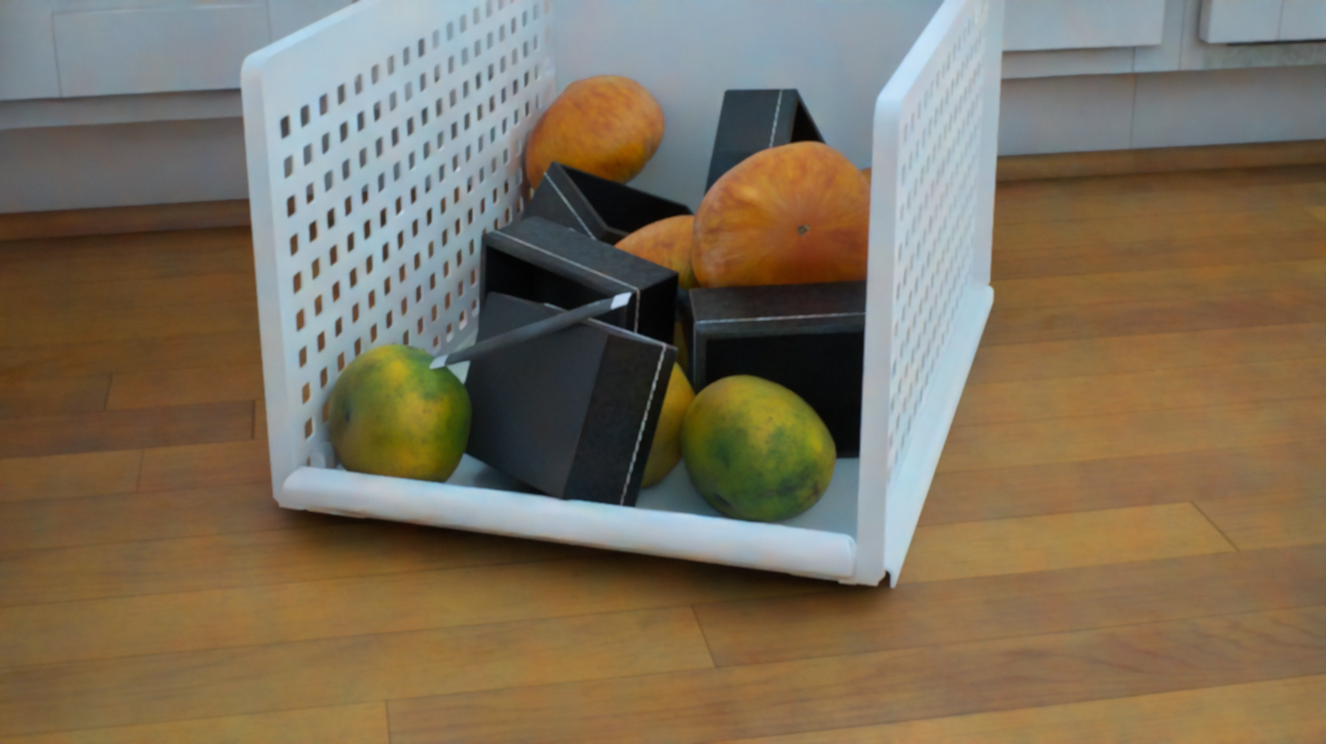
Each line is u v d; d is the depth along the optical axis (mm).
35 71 1283
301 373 968
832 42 1245
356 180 1008
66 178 1409
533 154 1226
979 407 1118
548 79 1293
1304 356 1189
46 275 1334
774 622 891
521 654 865
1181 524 980
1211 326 1237
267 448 1069
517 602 909
